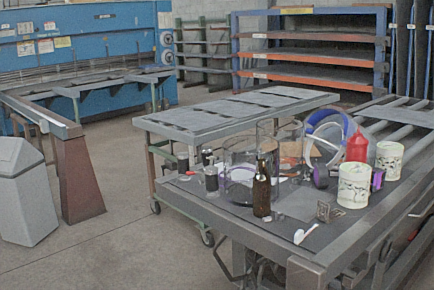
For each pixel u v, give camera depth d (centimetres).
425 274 214.4
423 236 189.7
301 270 95.6
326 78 540.0
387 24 570.0
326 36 511.3
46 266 240.8
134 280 228.2
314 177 139.8
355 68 636.1
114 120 628.8
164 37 661.0
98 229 289.4
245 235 114.7
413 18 421.0
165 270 238.0
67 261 247.3
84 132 565.3
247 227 114.1
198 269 238.3
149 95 683.2
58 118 310.3
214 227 126.4
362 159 129.2
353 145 128.3
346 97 567.6
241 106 299.5
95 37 584.8
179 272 235.7
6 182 244.9
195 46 951.4
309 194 131.4
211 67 898.6
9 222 258.7
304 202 125.8
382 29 446.3
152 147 286.6
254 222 115.5
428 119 215.4
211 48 907.4
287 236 106.9
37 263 243.7
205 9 888.2
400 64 461.3
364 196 118.9
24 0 966.0
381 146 139.2
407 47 473.2
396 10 435.7
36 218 266.0
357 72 596.0
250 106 298.6
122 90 642.5
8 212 255.1
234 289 217.9
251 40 803.6
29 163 257.8
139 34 639.4
